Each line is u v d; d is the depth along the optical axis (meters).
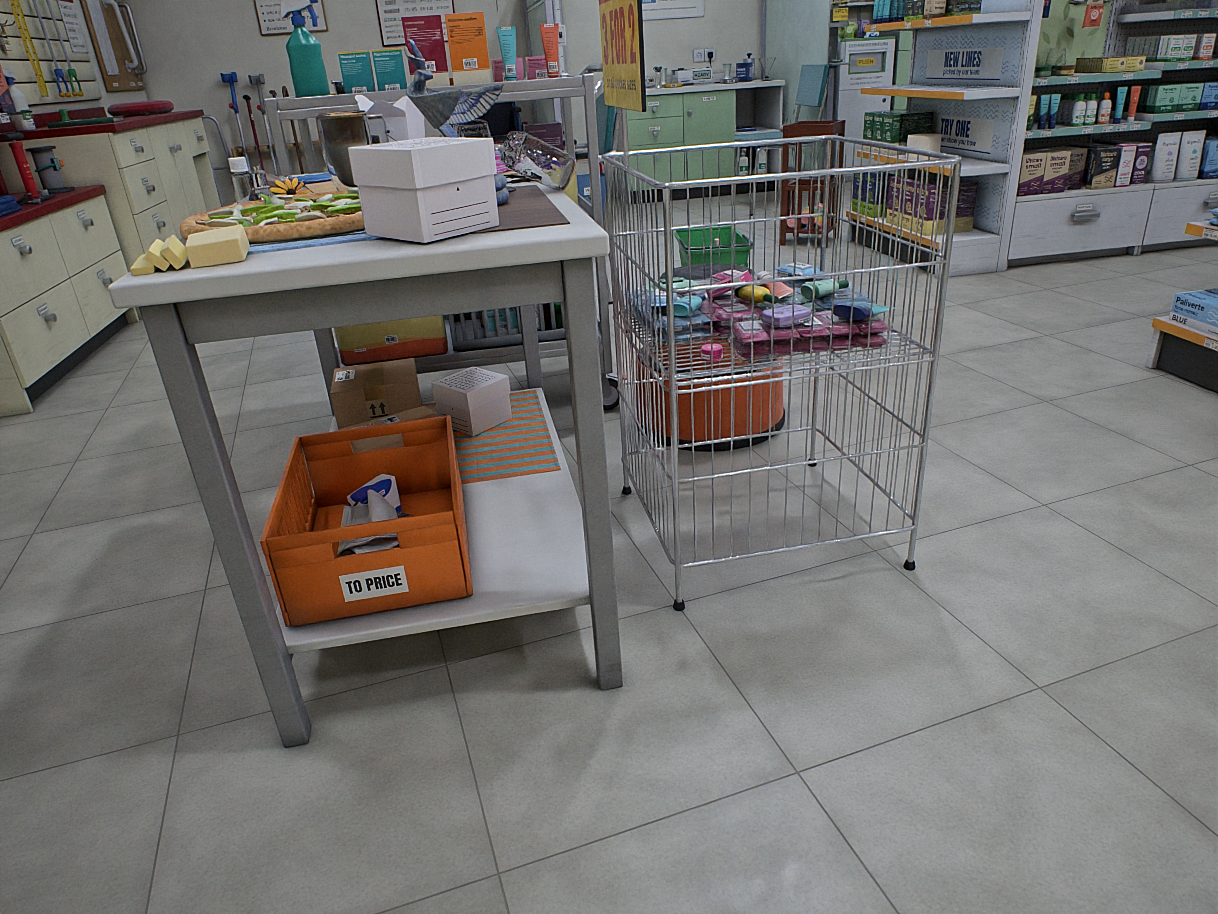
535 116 5.906
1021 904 0.980
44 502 2.135
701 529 1.810
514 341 2.354
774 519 1.829
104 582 1.764
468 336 2.433
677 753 1.233
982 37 3.462
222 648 1.531
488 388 1.919
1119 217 3.611
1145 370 2.478
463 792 1.191
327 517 1.587
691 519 1.851
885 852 1.058
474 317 2.302
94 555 1.871
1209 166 3.611
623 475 2.067
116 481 2.224
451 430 1.544
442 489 1.663
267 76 5.524
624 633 1.500
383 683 1.416
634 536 1.801
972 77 3.569
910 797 1.133
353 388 1.901
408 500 1.630
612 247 1.714
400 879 1.067
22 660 1.533
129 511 2.058
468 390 1.887
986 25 3.426
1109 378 2.439
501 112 5.618
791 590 1.586
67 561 1.854
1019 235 3.554
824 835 1.087
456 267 1.000
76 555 1.876
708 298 1.637
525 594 1.340
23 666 1.516
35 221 2.918
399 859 1.095
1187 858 1.017
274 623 1.206
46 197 3.100
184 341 0.997
